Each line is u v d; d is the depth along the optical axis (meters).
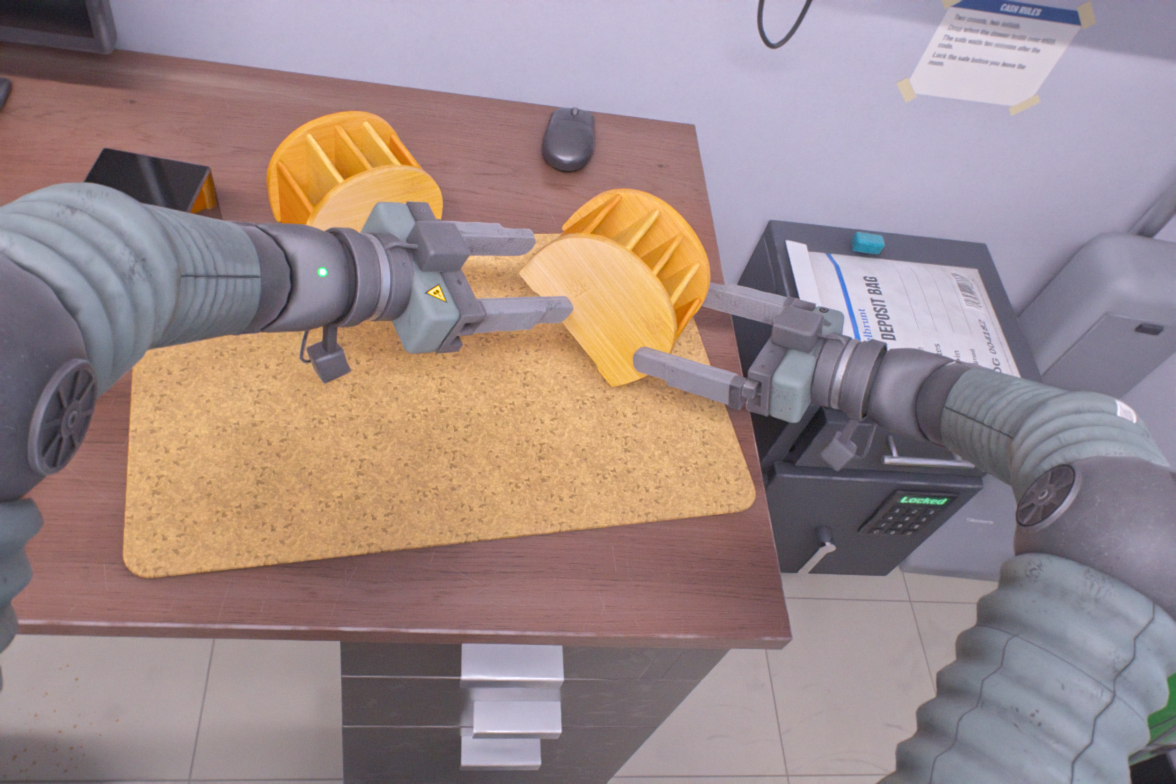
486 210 1.062
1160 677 0.409
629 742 1.194
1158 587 0.418
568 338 0.971
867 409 0.781
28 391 0.286
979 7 1.194
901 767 0.430
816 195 1.446
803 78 1.268
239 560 0.765
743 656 1.610
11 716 1.332
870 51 1.239
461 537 0.817
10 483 0.294
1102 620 0.414
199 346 0.876
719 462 0.918
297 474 0.820
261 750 1.371
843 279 1.387
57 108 1.021
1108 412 0.525
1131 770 1.619
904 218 1.498
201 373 0.860
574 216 0.901
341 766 1.381
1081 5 1.199
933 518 1.526
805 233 1.455
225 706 1.397
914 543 1.620
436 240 0.667
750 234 1.508
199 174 0.858
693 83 1.265
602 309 0.835
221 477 0.804
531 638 0.791
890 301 1.378
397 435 0.863
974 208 1.488
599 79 1.251
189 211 0.834
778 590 0.854
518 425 0.896
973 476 1.472
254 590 0.758
